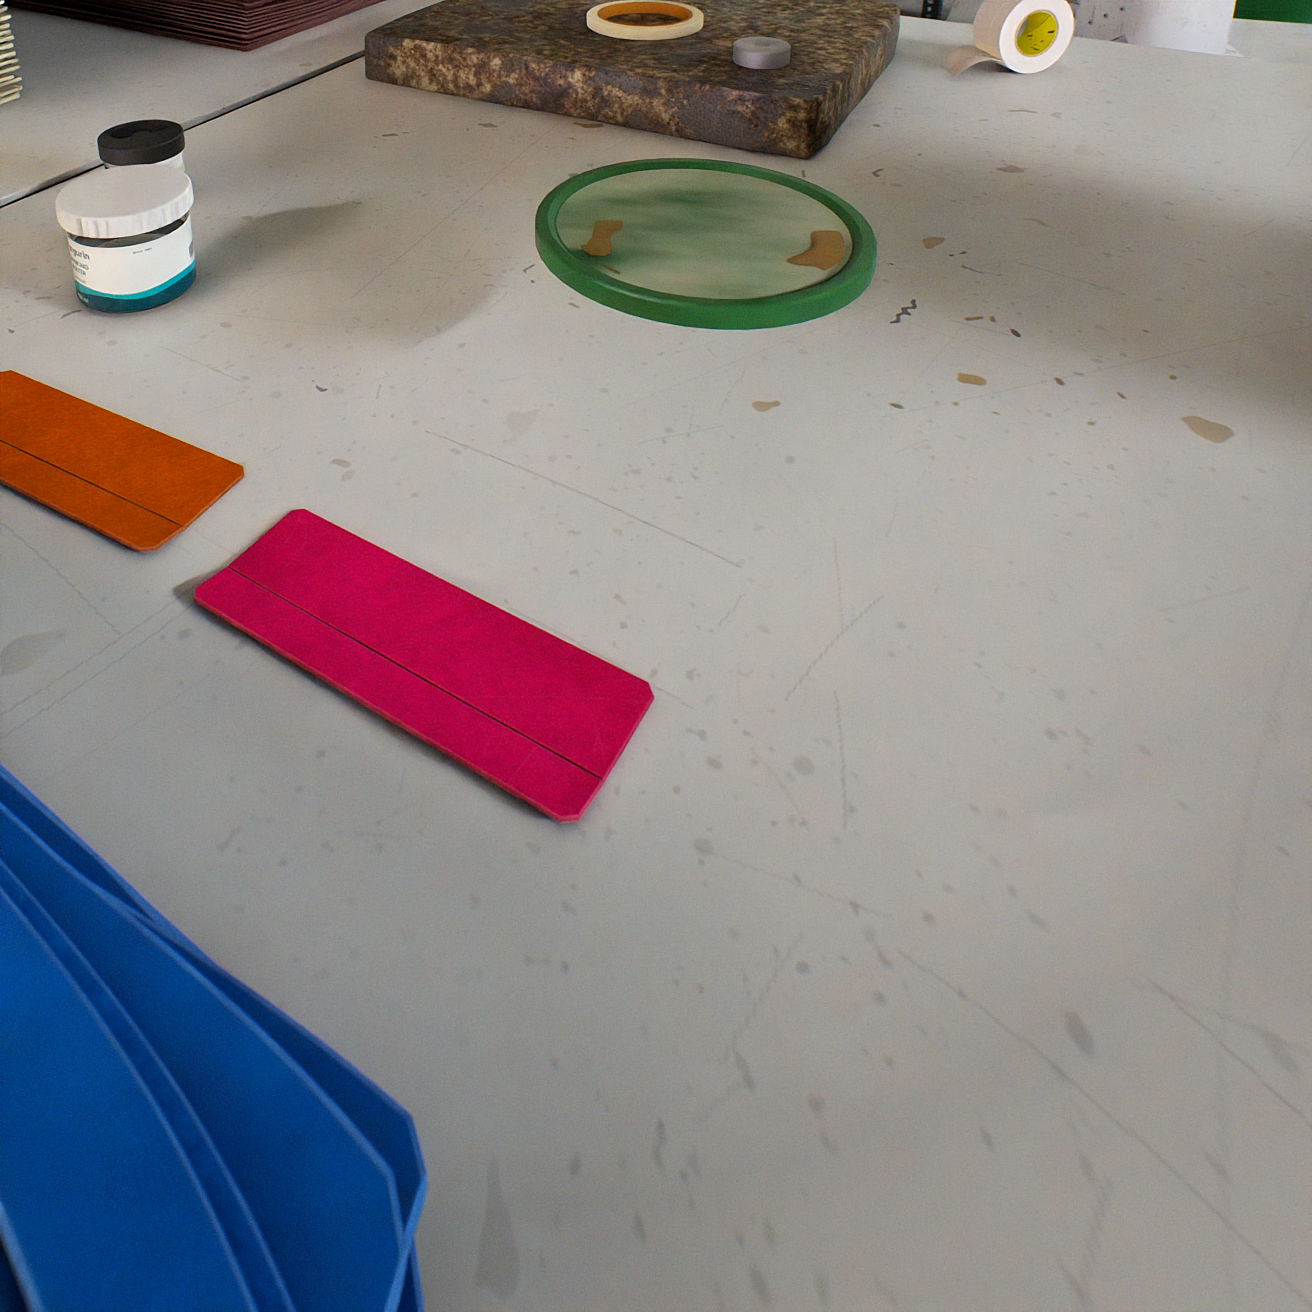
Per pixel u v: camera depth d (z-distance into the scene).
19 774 0.327
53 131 0.857
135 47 1.075
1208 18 1.154
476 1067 0.256
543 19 0.957
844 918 0.282
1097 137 0.770
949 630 0.366
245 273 0.623
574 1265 0.235
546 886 0.290
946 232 0.641
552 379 0.513
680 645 0.365
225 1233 0.198
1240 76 0.880
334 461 0.463
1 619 0.386
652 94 0.797
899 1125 0.252
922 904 0.285
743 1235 0.239
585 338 0.546
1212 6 1.151
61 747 0.336
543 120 0.841
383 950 0.277
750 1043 0.260
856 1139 0.249
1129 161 0.728
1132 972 0.279
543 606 0.384
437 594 0.389
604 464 0.455
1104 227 0.639
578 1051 0.258
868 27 0.895
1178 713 0.337
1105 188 0.690
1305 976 0.286
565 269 0.451
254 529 0.426
